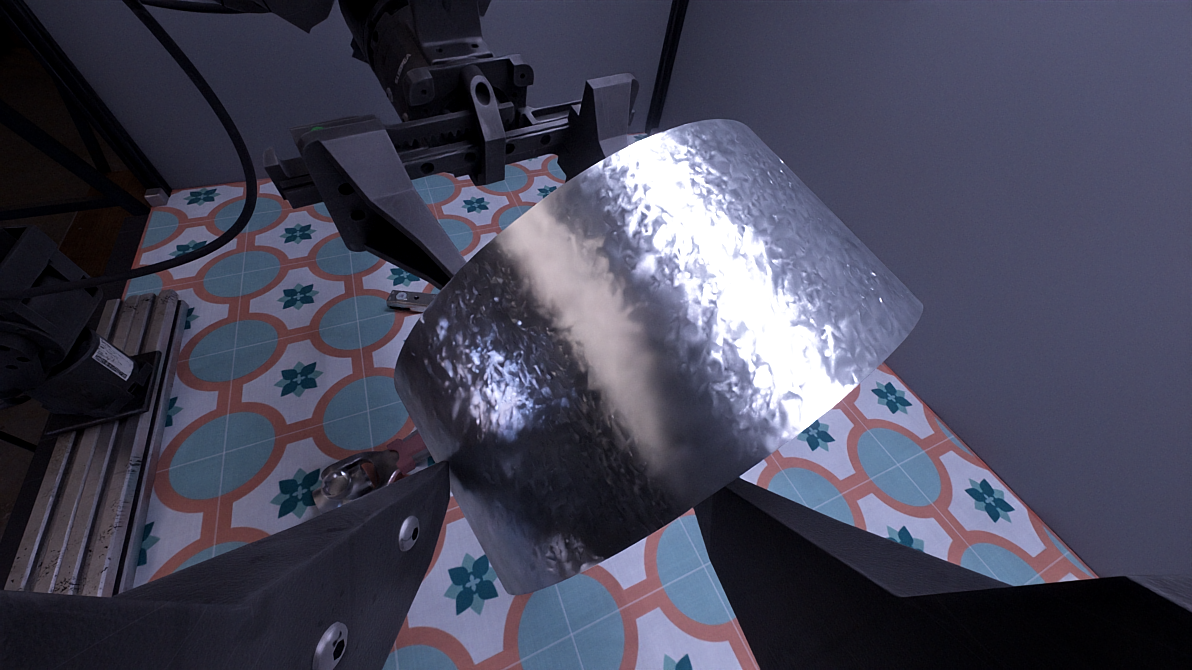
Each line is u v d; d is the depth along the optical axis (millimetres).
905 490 423
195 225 573
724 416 69
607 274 77
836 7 473
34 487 358
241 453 388
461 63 170
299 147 139
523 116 203
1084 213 338
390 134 166
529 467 80
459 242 599
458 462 95
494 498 88
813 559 58
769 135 601
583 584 346
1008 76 358
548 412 77
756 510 72
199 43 511
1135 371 334
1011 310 396
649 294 75
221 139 592
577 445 75
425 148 179
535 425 79
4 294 256
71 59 480
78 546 307
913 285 472
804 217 88
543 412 78
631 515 71
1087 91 320
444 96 177
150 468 365
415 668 304
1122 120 308
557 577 80
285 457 389
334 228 594
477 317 84
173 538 341
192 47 511
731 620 340
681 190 82
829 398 69
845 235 93
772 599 68
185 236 558
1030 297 381
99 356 344
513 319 81
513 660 311
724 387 70
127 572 316
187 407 411
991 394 429
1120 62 303
